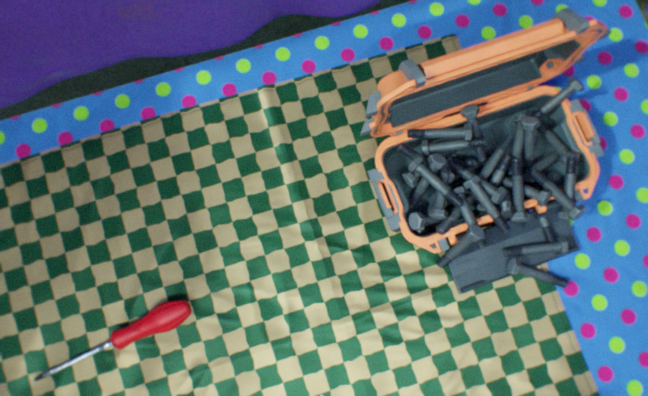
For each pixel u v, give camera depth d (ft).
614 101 2.581
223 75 2.567
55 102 3.825
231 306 2.381
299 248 2.430
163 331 2.283
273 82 2.566
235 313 2.376
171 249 2.419
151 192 2.461
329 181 2.485
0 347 2.333
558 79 2.595
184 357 2.340
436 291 2.408
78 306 2.369
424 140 2.392
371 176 2.340
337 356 2.352
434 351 2.364
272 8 2.535
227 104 2.540
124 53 2.522
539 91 2.429
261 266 2.413
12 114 3.778
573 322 2.399
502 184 2.394
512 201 2.463
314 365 2.344
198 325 2.364
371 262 2.425
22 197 2.447
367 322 2.380
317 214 2.458
